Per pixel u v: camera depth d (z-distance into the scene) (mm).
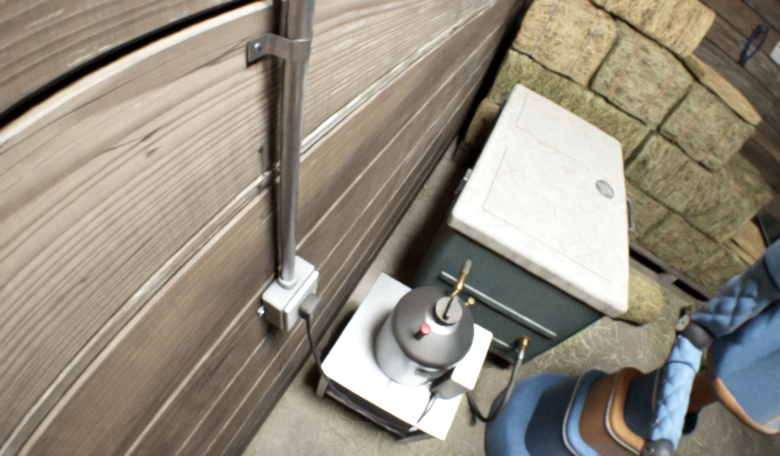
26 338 145
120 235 199
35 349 154
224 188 292
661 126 1625
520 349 1205
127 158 179
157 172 208
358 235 998
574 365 1609
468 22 873
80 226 164
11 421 139
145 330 267
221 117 242
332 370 967
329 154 481
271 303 500
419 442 1253
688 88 1465
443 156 2405
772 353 437
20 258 130
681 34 1569
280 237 430
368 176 750
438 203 2110
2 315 125
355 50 384
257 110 279
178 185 234
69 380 192
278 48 239
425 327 773
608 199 1239
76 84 129
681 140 1578
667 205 1963
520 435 1172
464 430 1316
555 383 1339
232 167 288
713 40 1812
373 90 508
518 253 984
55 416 182
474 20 924
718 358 548
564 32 1579
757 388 468
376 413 1184
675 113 1540
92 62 132
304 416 1228
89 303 192
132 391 280
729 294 526
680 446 1373
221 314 406
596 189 1259
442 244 1135
